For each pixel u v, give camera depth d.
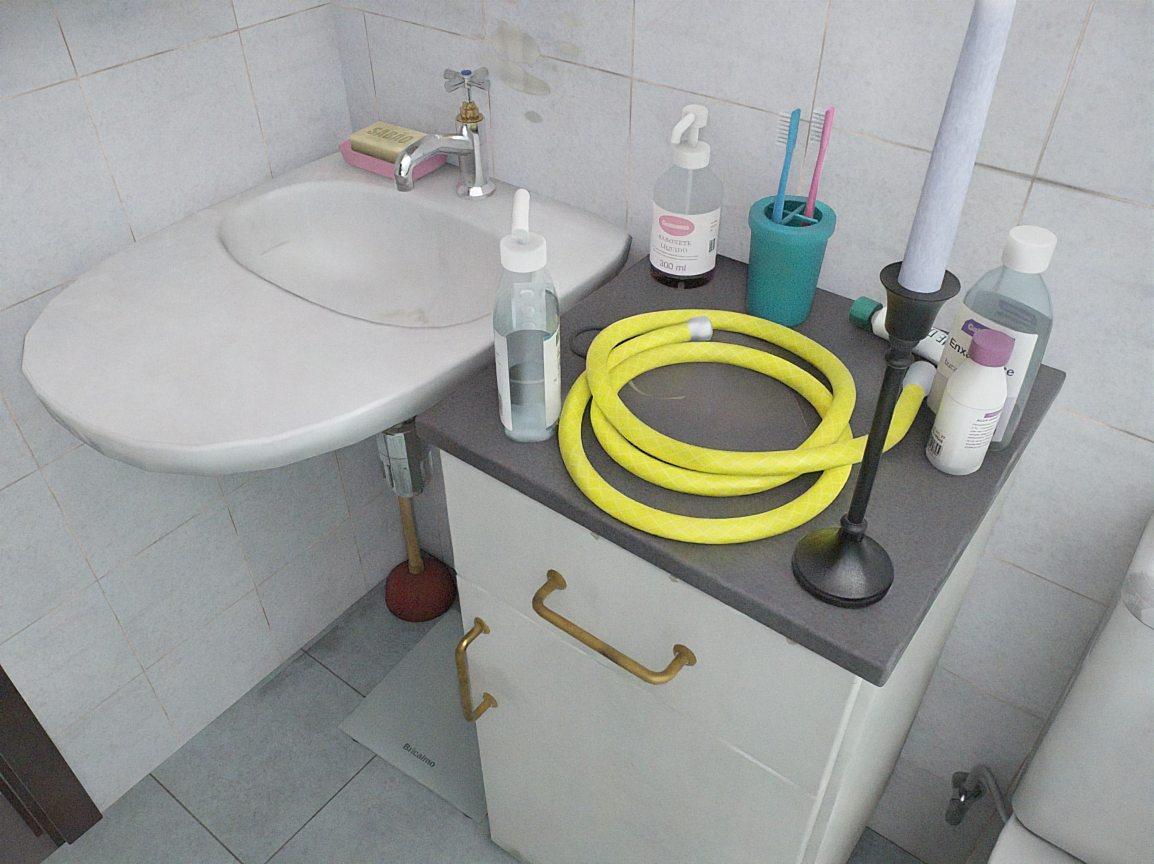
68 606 1.194
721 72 0.873
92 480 1.149
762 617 0.623
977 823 1.208
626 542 0.675
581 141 1.021
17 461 1.059
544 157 1.067
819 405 0.759
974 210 0.794
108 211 1.029
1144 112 0.679
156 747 1.426
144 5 0.973
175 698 1.418
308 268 1.152
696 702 0.745
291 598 1.545
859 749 0.715
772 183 0.901
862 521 0.602
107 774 1.366
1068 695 0.841
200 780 1.426
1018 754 1.097
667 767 0.831
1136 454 0.818
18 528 1.094
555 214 1.054
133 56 0.984
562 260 0.973
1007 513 0.932
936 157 0.442
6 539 1.087
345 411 0.778
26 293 0.992
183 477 1.261
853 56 0.789
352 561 1.639
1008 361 0.652
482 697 1.006
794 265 0.826
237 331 0.873
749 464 0.674
